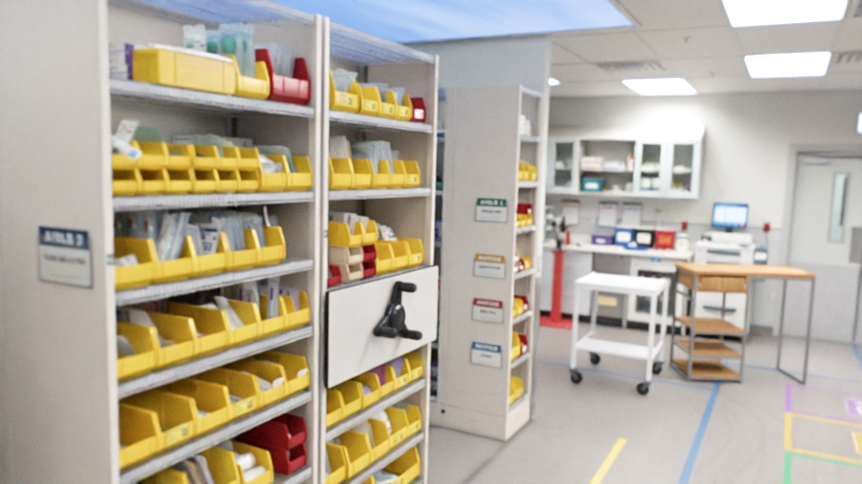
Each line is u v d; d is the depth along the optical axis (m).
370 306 2.876
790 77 6.504
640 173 8.320
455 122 4.544
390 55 3.298
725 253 7.379
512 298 4.480
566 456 4.365
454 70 5.033
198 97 2.014
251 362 2.548
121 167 1.824
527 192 4.821
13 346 1.997
